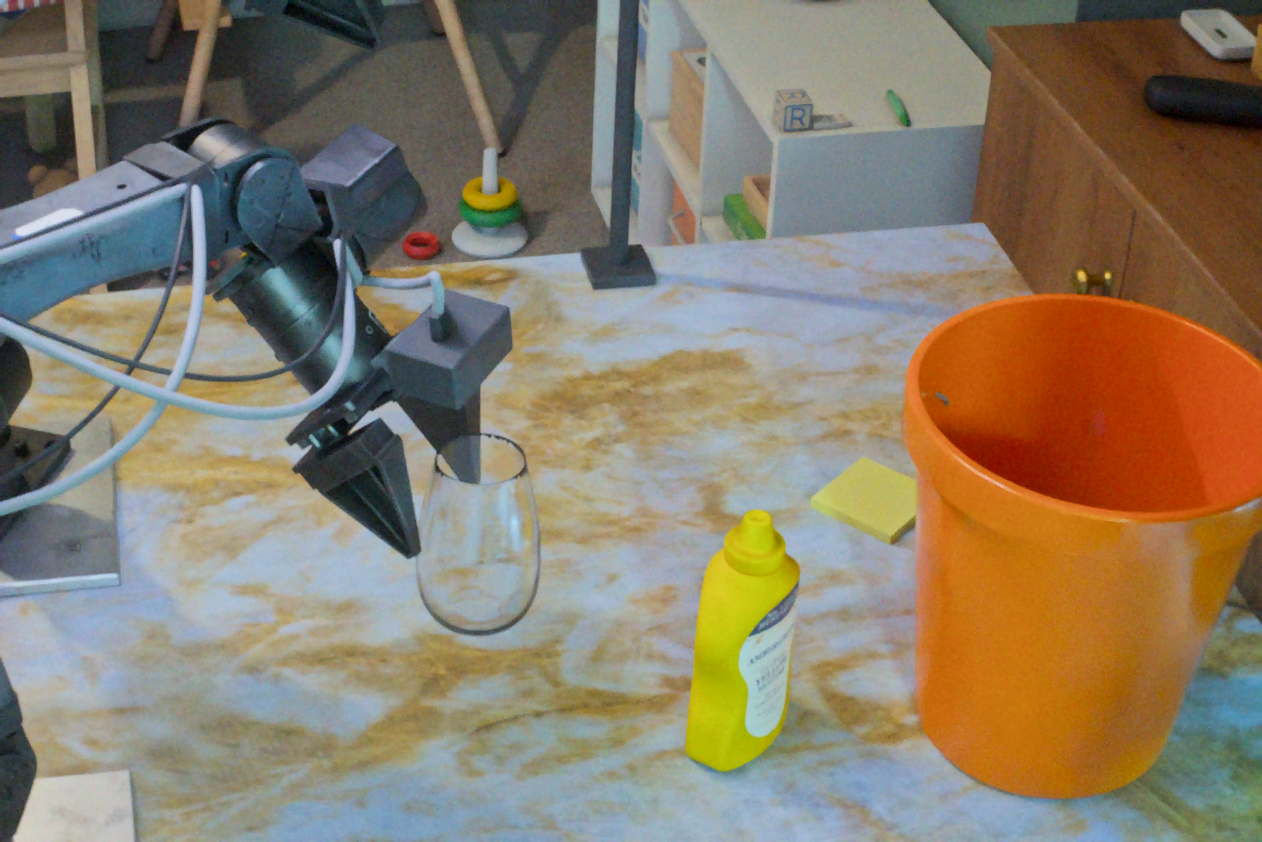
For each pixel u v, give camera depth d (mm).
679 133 3185
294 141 3894
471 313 1271
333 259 1321
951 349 1457
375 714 1511
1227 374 1449
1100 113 2315
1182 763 1496
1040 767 1437
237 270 1277
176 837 1399
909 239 2102
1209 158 2240
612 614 1614
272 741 1482
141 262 1177
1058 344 1500
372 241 1310
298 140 3897
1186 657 1396
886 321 1974
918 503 1420
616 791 1458
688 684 1552
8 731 1240
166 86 4068
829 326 1963
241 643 1566
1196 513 1281
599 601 1626
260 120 3959
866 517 1711
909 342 1946
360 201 1299
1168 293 2140
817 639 1599
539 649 1577
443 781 1458
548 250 3601
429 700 1526
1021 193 2472
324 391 1134
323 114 3987
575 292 1993
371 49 1411
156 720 1493
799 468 1778
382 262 3548
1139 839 1432
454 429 1366
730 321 1963
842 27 2904
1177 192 2171
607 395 1855
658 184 3322
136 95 4033
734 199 2958
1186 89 2289
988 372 1494
